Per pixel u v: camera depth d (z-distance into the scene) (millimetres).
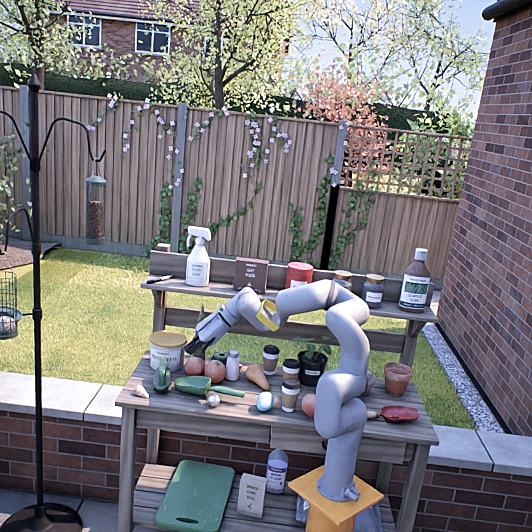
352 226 6590
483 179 4646
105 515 2510
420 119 7935
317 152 6372
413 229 6558
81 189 6660
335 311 1601
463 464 2407
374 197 6478
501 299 3997
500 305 4002
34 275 2034
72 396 2557
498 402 3848
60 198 6700
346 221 6575
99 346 4341
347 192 6484
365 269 6721
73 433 2506
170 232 6745
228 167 6480
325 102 8110
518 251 3804
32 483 2596
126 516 2033
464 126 7195
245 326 2246
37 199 1958
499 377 3878
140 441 2498
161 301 2203
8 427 2517
